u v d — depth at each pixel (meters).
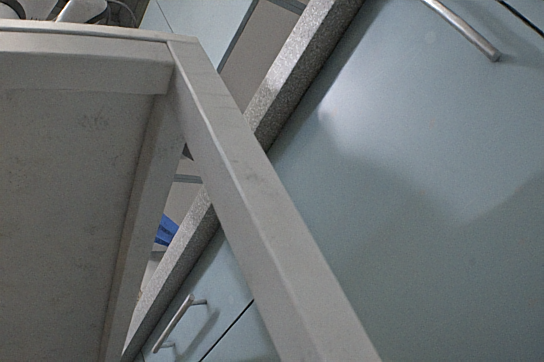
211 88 0.328
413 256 0.416
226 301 0.673
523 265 0.322
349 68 0.498
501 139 0.346
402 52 0.438
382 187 0.453
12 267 0.477
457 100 0.384
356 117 0.487
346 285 0.483
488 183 0.355
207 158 0.295
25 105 0.338
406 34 0.434
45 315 0.584
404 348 0.413
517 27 0.331
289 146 0.577
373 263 0.455
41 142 0.374
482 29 0.361
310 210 0.539
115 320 0.610
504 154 0.343
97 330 0.683
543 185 0.312
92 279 0.569
